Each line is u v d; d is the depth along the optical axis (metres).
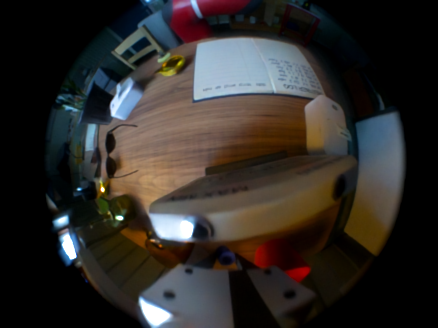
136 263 0.140
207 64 0.153
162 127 0.180
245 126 0.163
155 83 0.181
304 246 0.154
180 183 0.179
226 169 0.157
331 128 0.098
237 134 0.165
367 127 0.073
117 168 0.204
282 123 0.156
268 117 0.158
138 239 0.210
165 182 0.182
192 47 0.168
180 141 0.176
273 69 0.139
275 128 0.158
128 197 0.196
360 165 0.115
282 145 0.158
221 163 0.169
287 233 0.160
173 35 0.438
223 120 0.167
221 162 0.169
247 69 0.145
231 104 0.164
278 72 0.139
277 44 0.130
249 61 0.144
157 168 0.184
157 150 0.182
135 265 0.129
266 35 0.765
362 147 0.104
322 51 0.606
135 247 0.210
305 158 0.089
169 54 0.170
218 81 0.152
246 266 0.073
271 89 0.143
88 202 0.303
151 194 0.188
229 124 0.166
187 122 0.174
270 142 0.160
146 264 0.156
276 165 0.097
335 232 0.140
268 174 0.069
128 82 0.137
